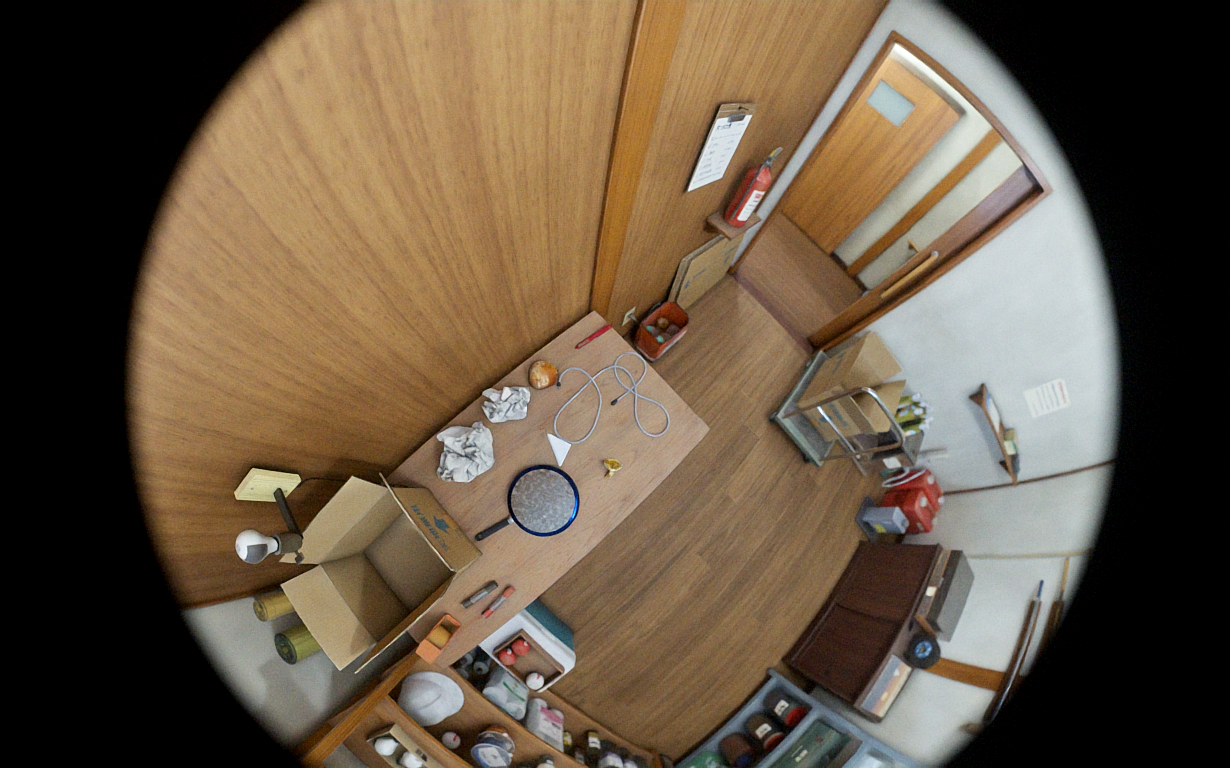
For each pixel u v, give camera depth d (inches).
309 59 3.79
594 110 17.47
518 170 18.11
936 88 34.67
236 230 6.15
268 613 16.74
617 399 41.67
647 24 11.87
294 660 15.91
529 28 9.23
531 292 32.53
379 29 4.90
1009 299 30.87
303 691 14.84
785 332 89.43
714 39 15.87
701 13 12.76
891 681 32.44
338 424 21.57
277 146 5.53
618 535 63.45
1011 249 26.05
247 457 13.19
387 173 11.35
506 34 8.90
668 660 54.74
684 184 36.11
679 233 49.27
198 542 9.23
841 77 31.82
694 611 59.73
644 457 40.12
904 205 71.39
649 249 46.20
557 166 20.28
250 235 6.99
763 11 14.04
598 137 20.22
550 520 34.58
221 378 8.94
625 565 61.44
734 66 20.19
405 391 27.40
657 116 21.85
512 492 34.88
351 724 11.47
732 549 65.91
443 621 28.54
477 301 26.65
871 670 35.46
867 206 81.71
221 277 6.57
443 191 15.16
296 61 3.42
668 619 58.38
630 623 57.00
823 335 84.42
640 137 22.38
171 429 5.98
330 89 5.62
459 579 31.02
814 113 40.77
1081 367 18.77
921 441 63.21
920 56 17.94
